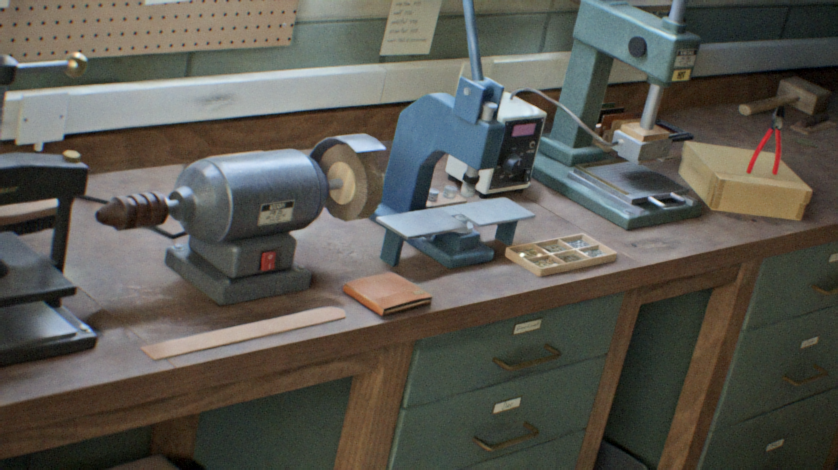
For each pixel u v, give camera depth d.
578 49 3.160
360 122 3.098
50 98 2.530
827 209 3.432
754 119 3.930
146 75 2.707
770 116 3.989
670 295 3.103
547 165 3.177
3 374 2.033
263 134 2.929
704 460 3.465
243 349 2.256
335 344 2.380
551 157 3.226
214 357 2.214
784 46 4.056
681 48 3.006
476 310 2.594
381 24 3.061
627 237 3.003
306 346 2.336
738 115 3.928
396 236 2.617
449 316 2.550
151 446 3.022
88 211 2.547
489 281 2.672
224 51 2.809
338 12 2.967
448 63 3.201
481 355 2.717
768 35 4.048
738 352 3.368
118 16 2.581
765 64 4.027
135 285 2.353
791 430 3.718
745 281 3.271
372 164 2.520
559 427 2.989
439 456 2.753
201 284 2.379
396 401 2.611
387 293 2.490
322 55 2.984
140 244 2.483
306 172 2.418
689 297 3.428
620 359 3.051
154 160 2.768
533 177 3.167
